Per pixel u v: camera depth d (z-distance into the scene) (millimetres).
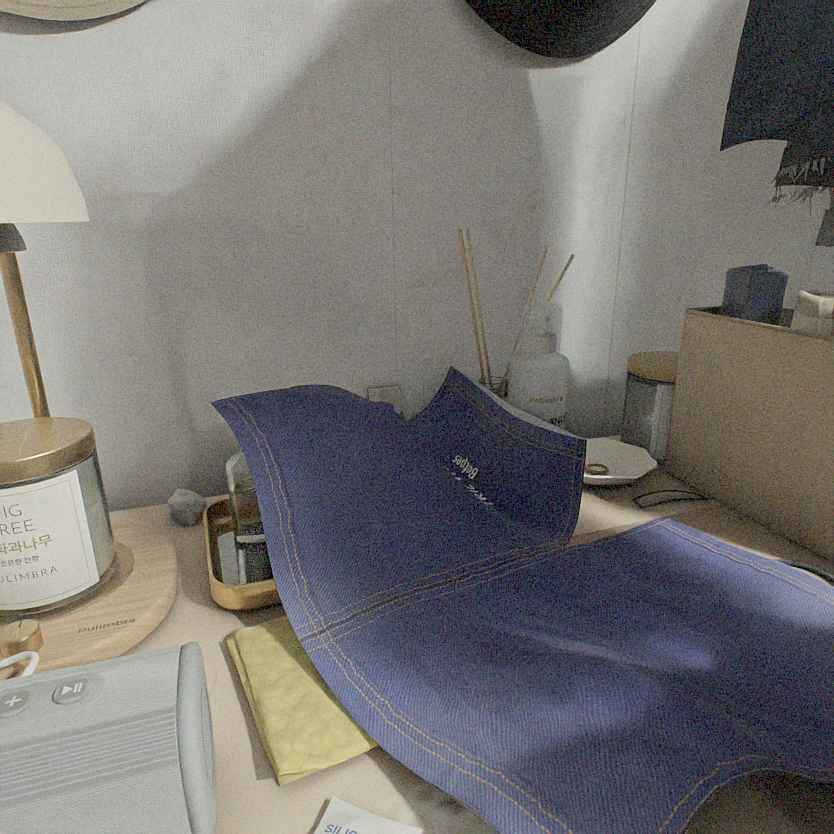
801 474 427
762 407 451
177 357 519
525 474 456
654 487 538
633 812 203
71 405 502
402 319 576
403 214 547
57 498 340
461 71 527
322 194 519
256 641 339
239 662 327
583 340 652
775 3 348
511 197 576
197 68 462
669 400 564
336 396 455
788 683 306
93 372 500
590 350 659
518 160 568
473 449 511
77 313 484
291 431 397
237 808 252
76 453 348
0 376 479
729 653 327
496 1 494
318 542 363
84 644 325
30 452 331
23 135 291
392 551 381
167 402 527
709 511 488
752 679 307
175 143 472
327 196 521
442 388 576
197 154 479
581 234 613
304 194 514
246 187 497
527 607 365
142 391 518
